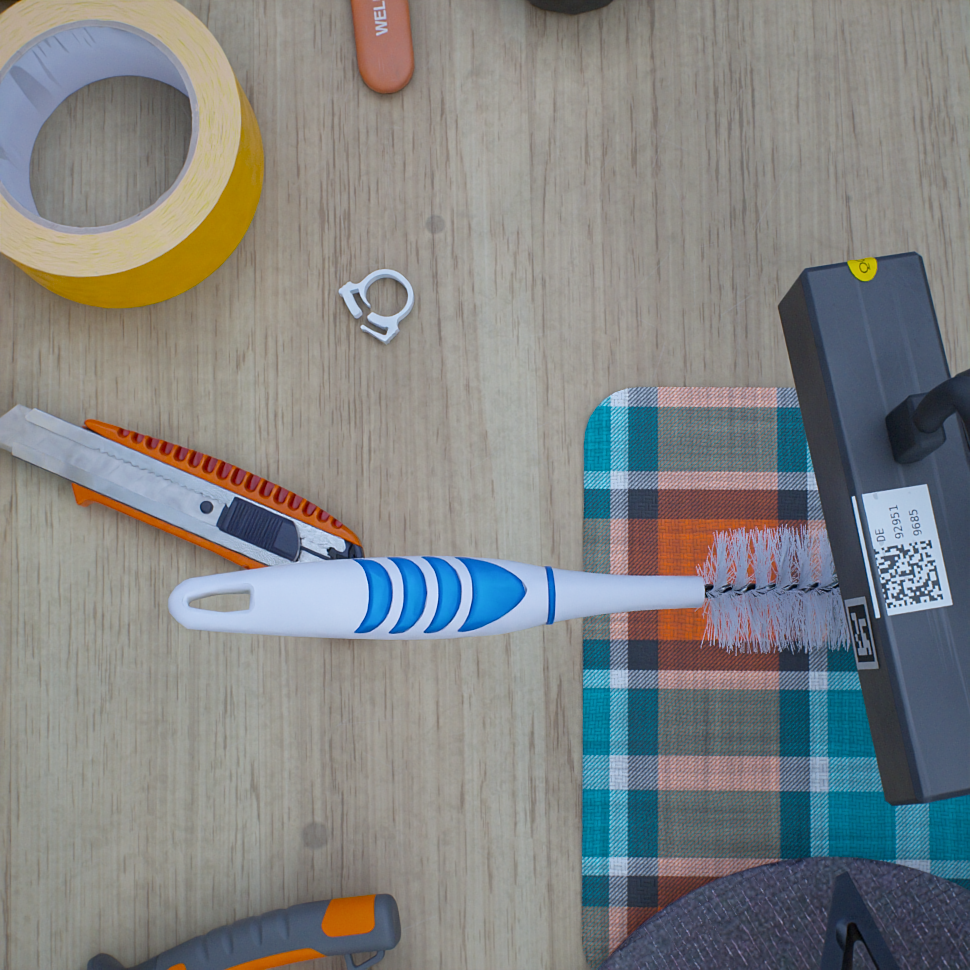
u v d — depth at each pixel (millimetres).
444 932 627
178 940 630
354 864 631
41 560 649
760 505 640
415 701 637
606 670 635
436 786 633
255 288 658
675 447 644
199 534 636
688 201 656
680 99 661
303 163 664
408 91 666
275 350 655
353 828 633
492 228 658
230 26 671
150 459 640
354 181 662
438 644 640
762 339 649
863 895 614
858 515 381
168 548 647
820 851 624
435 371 652
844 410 385
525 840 630
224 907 631
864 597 382
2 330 660
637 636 636
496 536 644
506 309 654
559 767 633
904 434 373
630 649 636
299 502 642
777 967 613
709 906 616
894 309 390
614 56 664
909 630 376
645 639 636
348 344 654
